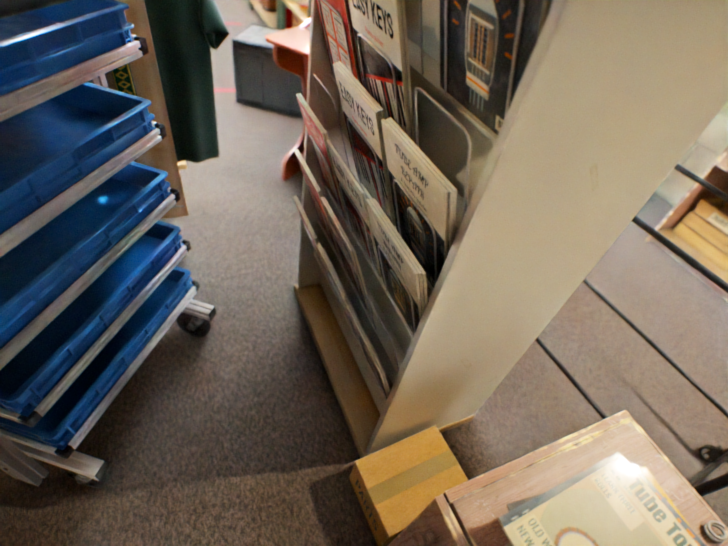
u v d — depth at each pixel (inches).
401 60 26.68
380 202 38.87
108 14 29.09
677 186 112.98
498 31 20.15
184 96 53.61
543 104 19.47
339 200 47.80
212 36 50.35
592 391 66.63
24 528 42.90
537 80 18.26
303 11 126.63
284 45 67.40
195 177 89.10
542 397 64.32
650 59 20.08
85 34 28.22
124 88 46.34
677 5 18.27
